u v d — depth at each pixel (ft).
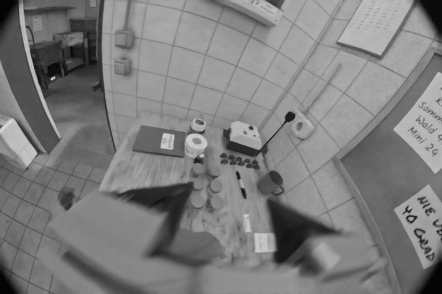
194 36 1.501
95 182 3.238
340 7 1.018
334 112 1.280
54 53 4.058
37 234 1.499
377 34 0.654
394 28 0.465
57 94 4.513
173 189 0.299
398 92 0.593
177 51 1.630
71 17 4.460
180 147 1.839
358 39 0.879
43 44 3.183
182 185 0.344
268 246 1.320
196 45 1.595
